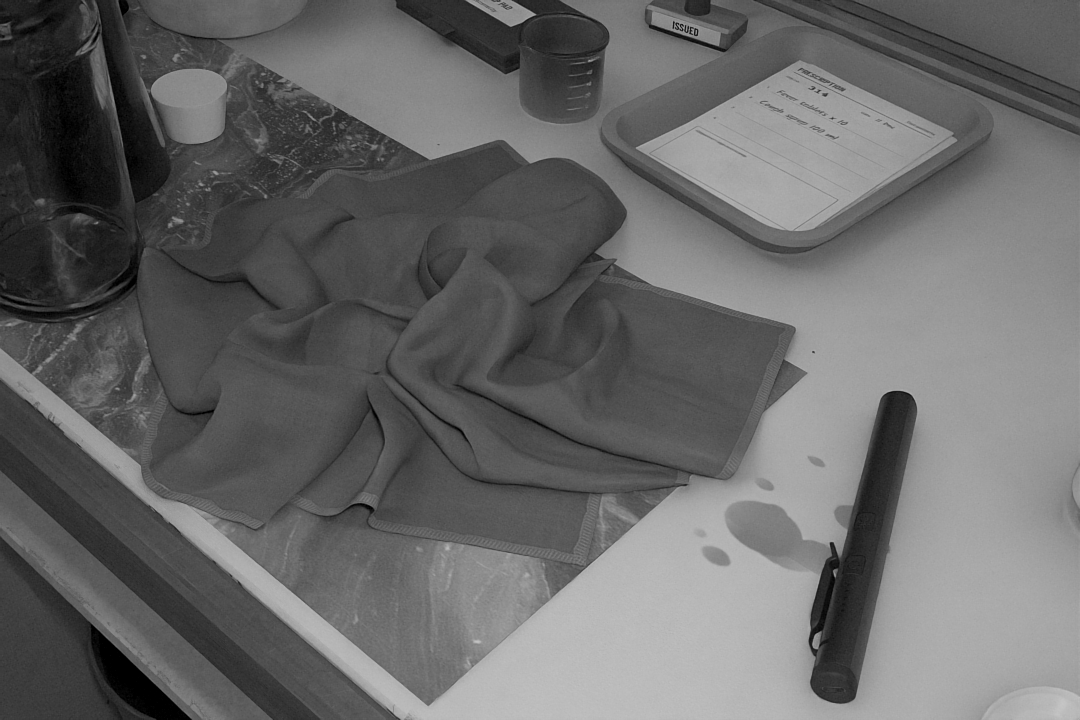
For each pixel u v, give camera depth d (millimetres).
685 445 544
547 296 626
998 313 640
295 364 580
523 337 565
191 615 509
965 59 793
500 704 471
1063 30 733
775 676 483
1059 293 653
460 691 474
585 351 603
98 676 1175
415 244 626
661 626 498
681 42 821
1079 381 606
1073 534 538
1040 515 545
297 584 504
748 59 772
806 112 751
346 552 517
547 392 539
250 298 615
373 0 846
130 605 842
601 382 562
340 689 472
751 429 569
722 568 519
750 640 495
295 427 533
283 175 700
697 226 682
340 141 725
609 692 476
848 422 581
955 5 769
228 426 523
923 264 666
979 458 568
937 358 614
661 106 735
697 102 753
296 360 580
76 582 853
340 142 724
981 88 782
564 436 560
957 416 586
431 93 767
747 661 488
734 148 721
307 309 577
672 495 546
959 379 604
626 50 811
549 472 534
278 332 563
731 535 532
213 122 713
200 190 687
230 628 492
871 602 494
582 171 690
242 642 488
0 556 1209
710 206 661
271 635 488
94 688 1402
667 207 693
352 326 580
